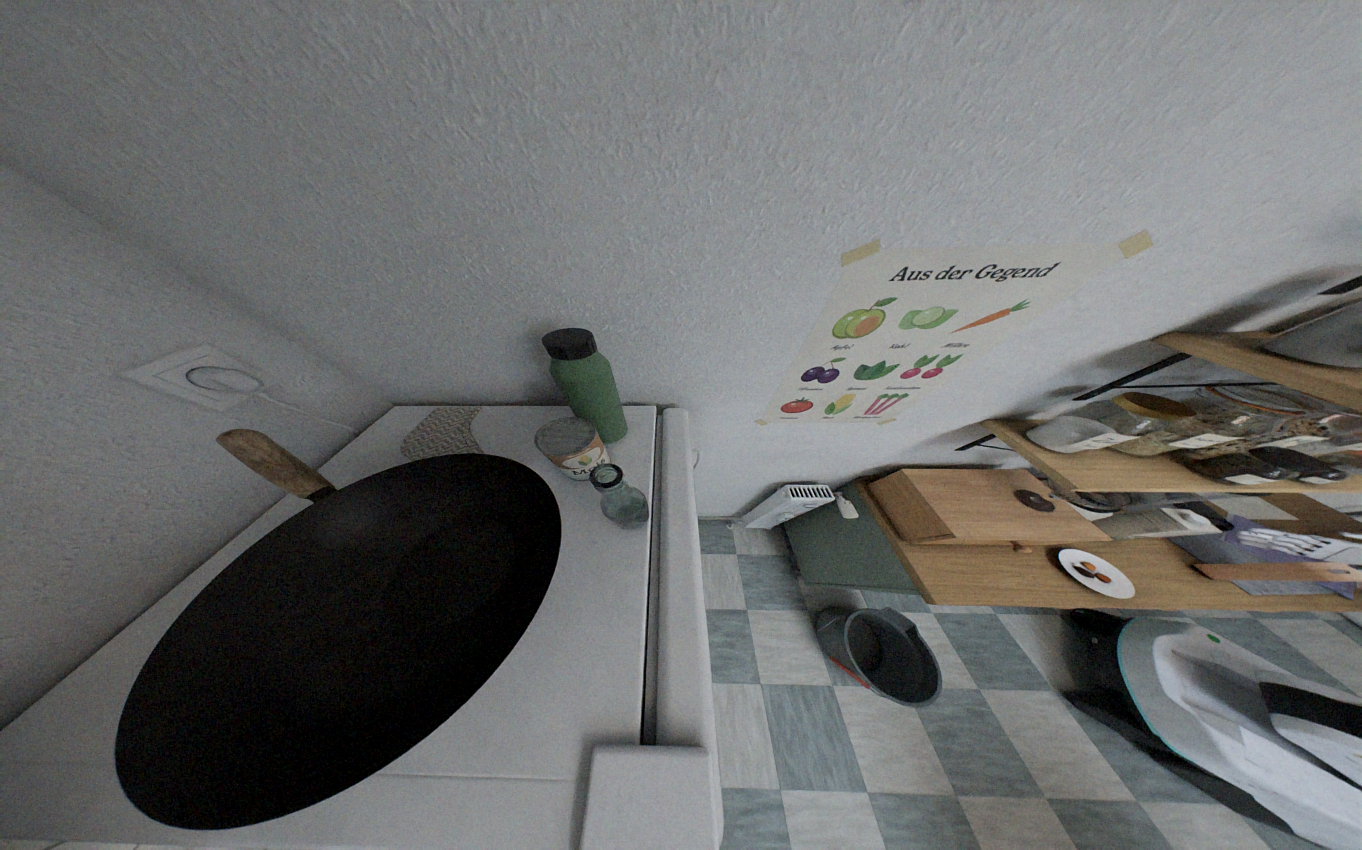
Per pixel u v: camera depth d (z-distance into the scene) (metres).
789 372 0.455
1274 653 1.148
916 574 0.711
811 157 0.221
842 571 1.013
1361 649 1.153
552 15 0.166
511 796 0.187
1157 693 0.889
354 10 0.165
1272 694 0.779
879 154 0.218
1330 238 0.268
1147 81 0.185
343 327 0.382
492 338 0.397
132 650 0.249
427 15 0.166
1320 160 0.218
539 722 0.212
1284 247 0.276
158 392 0.301
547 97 0.194
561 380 0.297
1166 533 0.665
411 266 0.304
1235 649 0.919
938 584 0.690
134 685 0.176
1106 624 1.148
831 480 0.970
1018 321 0.359
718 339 0.393
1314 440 0.419
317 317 0.367
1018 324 0.363
